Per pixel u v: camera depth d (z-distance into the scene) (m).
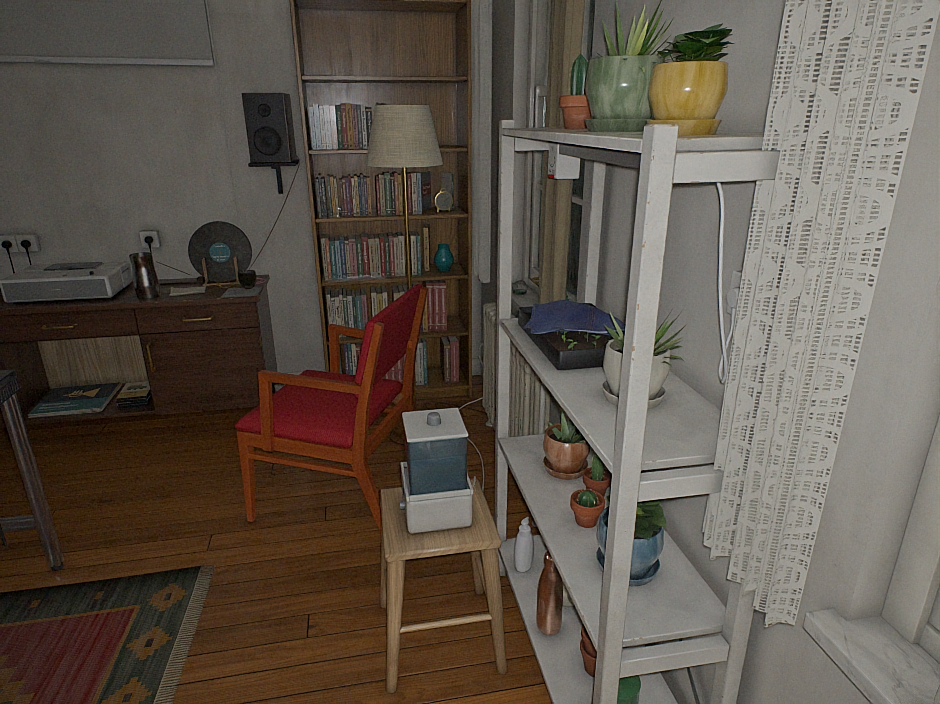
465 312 3.436
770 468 0.942
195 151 3.113
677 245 1.413
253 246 3.322
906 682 0.889
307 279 3.436
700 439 1.142
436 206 3.206
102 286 2.827
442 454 2.939
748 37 1.125
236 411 3.385
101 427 3.227
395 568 1.621
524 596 1.869
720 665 1.264
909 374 0.846
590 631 1.234
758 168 0.884
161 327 2.894
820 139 0.795
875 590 0.980
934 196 0.794
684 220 1.377
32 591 2.121
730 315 1.233
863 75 0.743
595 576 1.377
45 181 3.043
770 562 0.972
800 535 0.900
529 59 2.609
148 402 3.122
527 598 1.861
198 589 2.116
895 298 0.859
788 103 0.864
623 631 1.153
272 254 3.355
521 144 1.661
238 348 2.994
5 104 2.906
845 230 0.774
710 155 0.864
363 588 2.115
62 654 1.873
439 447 3.000
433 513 1.655
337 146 2.978
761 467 0.969
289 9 2.974
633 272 0.926
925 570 0.916
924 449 0.894
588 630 1.244
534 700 1.711
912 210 0.825
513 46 2.618
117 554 2.295
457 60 3.140
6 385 1.892
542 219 1.960
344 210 3.203
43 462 2.909
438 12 3.078
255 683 1.771
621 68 1.171
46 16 2.805
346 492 2.650
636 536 1.310
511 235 1.739
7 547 2.343
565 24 1.599
